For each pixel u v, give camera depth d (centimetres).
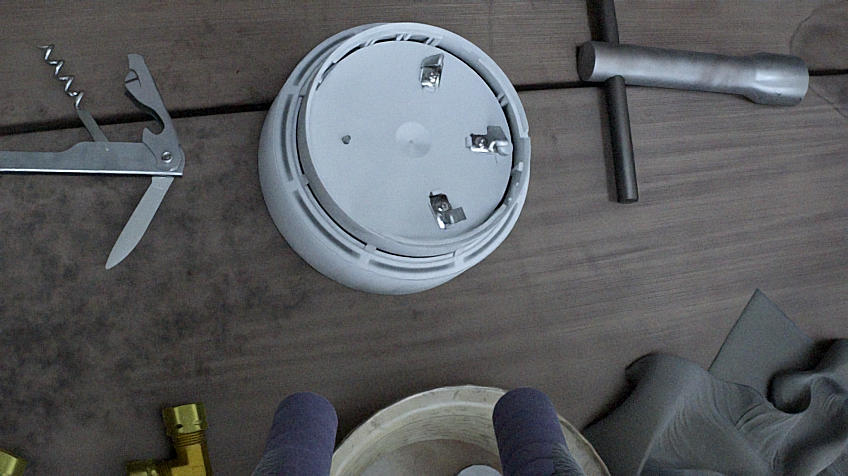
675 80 50.4
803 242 53.3
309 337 42.7
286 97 41.2
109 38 42.5
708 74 50.8
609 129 49.4
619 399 47.1
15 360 38.3
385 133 41.5
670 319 49.1
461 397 40.8
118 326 40.0
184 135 42.8
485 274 46.2
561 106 49.7
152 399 39.8
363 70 41.8
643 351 48.2
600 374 47.1
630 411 44.6
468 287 45.7
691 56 50.6
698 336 49.5
